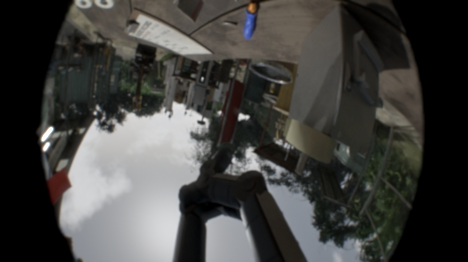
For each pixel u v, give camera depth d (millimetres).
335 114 66
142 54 2180
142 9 121
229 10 144
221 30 219
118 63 4295
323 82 86
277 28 151
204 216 73
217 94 6667
